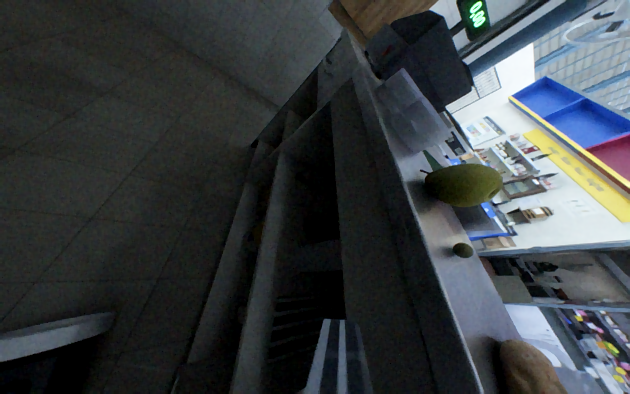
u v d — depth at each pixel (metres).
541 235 3.113
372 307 0.184
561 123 3.513
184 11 1.075
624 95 5.928
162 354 0.566
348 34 0.587
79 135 0.678
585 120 3.294
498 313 0.202
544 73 5.233
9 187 0.525
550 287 4.311
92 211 0.610
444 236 0.204
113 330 0.527
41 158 0.591
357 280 0.210
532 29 1.192
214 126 1.103
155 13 1.080
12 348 0.337
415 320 0.154
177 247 0.713
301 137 0.638
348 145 0.342
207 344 0.563
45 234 0.528
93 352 0.490
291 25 1.148
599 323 3.088
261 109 1.494
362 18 1.096
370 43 0.626
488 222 0.323
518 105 4.019
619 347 2.894
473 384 0.107
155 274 0.638
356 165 0.299
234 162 1.076
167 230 0.718
